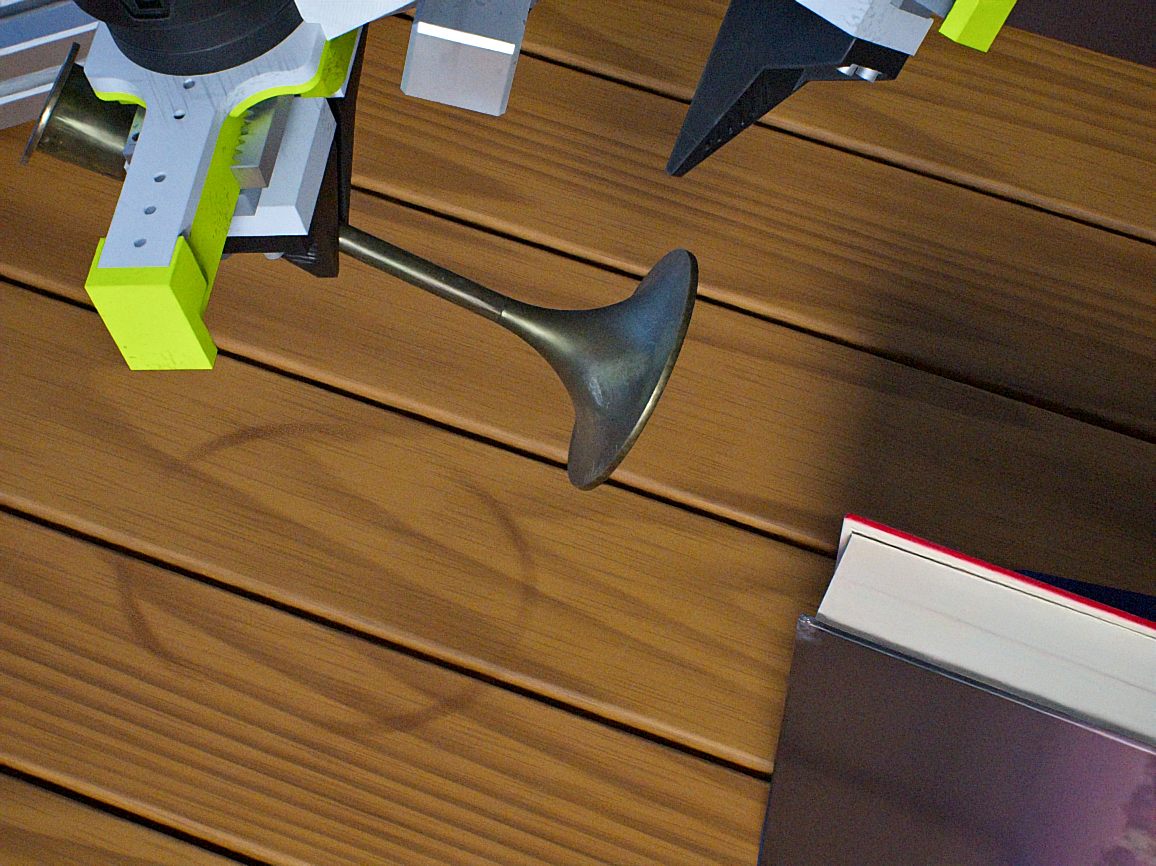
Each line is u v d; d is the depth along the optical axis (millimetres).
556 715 873
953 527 921
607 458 752
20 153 1011
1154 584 909
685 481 929
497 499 923
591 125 1027
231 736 865
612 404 754
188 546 908
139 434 935
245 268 981
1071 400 955
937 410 950
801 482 930
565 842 846
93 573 901
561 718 872
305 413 942
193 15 640
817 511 923
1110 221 1006
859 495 927
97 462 928
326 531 913
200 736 865
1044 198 1011
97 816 847
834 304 978
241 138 664
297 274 980
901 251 993
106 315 638
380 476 927
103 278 630
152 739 864
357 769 859
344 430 939
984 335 971
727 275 984
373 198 1002
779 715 875
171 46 656
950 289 983
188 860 839
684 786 858
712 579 905
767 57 716
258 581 901
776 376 957
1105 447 942
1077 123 1034
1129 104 1040
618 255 989
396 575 903
